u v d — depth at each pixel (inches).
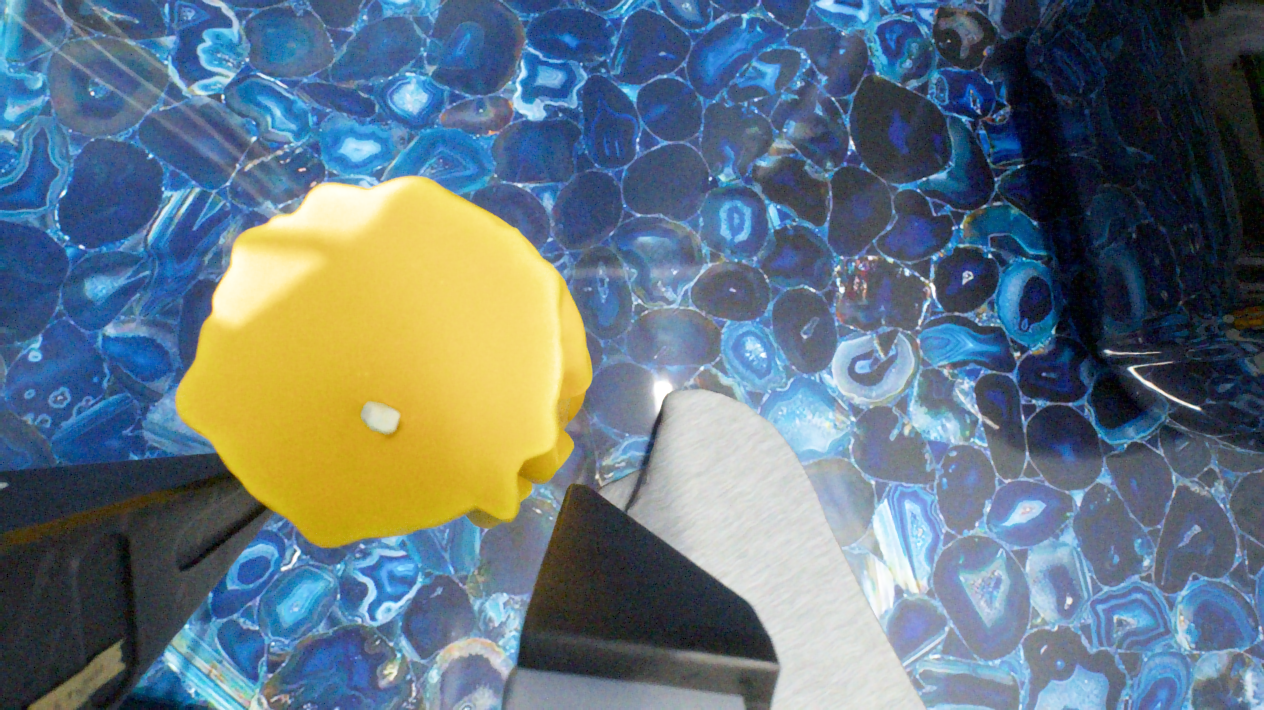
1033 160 10.52
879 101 10.46
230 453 3.20
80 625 2.50
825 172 10.18
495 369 3.38
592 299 9.53
